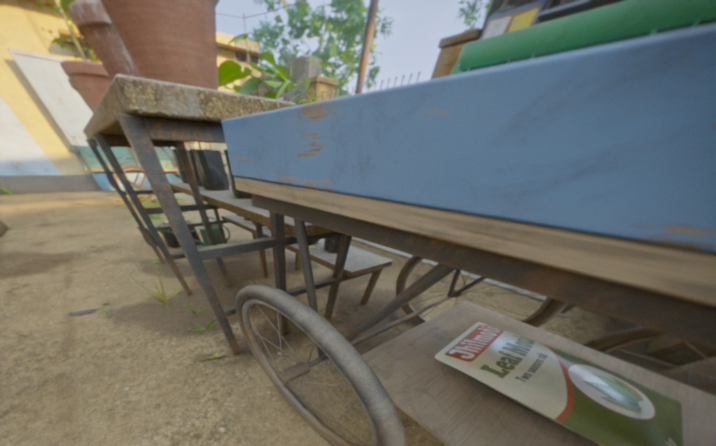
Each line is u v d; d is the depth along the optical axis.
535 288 0.156
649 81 0.080
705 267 0.091
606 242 0.107
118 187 1.225
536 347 0.469
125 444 0.635
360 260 0.990
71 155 3.980
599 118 0.091
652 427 0.345
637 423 0.346
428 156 0.141
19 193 3.976
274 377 0.752
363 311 1.218
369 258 1.013
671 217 0.090
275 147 0.242
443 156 0.135
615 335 0.610
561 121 0.098
